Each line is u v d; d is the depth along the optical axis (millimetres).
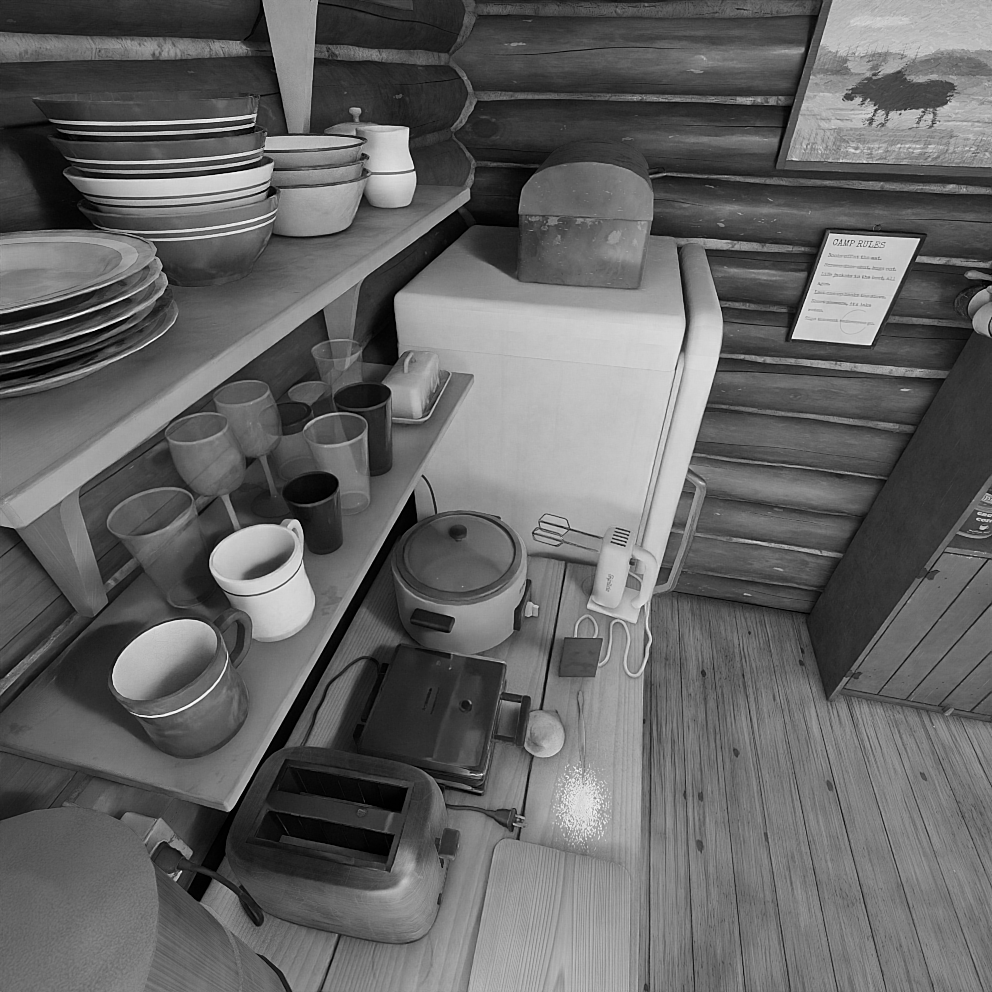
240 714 476
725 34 1263
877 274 1469
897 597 1663
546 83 1403
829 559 2141
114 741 475
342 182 552
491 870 782
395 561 1053
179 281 457
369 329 1091
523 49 1352
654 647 2187
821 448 1826
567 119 1428
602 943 718
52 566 482
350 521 704
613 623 1145
